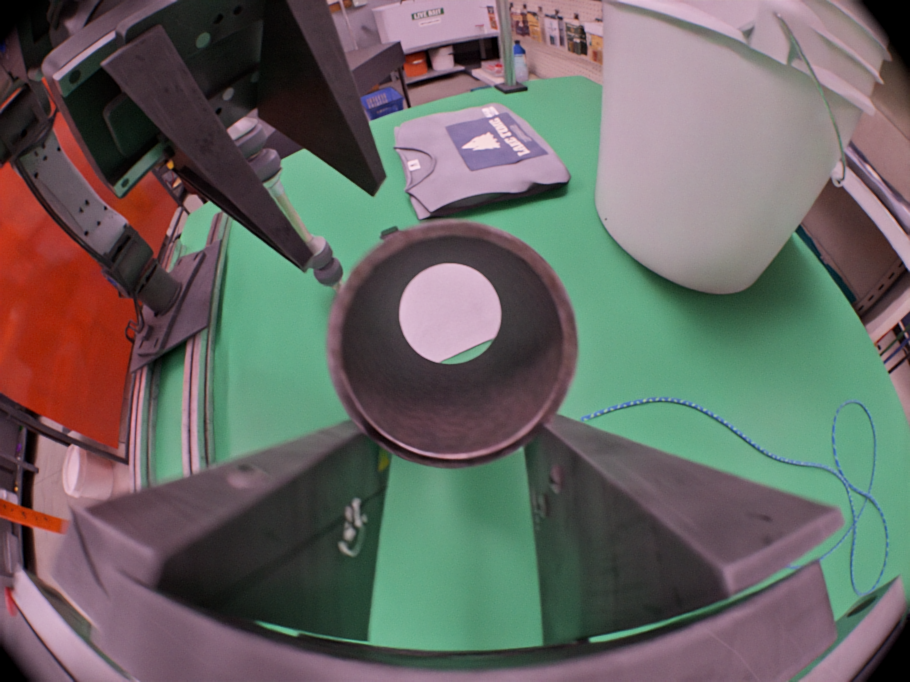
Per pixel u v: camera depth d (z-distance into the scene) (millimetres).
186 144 61
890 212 185
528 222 397
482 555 237
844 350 229
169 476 309
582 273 348
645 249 318
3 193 347
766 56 88
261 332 386
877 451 156
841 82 57
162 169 2119
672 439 250
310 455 55
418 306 355
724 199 204
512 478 263
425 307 354
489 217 411
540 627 198
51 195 161
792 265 302
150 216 1406
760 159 154
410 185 442
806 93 86
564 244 371
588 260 355
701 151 188
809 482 186
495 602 215
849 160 234
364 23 2243
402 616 218
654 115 201
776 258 312
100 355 905
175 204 1686
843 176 111
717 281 285
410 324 344
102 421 827
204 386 347
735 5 73
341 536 59
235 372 364
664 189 246
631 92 208
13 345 448
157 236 1460
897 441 141
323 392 331
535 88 617
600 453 51
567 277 349
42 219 596
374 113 2038
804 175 140
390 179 493
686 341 289
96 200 223
